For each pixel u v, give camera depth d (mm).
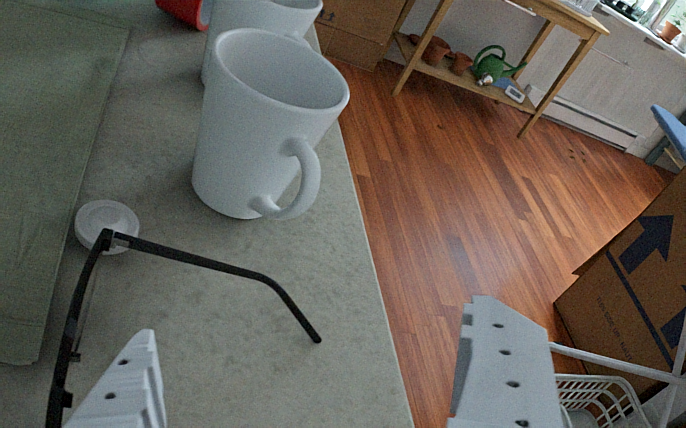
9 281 247
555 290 2178
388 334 346
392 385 317
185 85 448
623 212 3123
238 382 275
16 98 339
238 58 348
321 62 356
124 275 290
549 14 2622
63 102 357
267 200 345
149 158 366
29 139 319
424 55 2812
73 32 423
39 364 232
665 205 1713
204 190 350
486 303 113
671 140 1344
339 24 2748
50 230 280
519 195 2650
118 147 360
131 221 295
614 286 1844
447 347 1676
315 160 303
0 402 210
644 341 1678
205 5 545
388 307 1694
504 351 94
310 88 365
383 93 2808
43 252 268
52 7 437
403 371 1530
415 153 2489
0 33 380
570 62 2865
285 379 289
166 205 342
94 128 351
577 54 2823
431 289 1846
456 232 2166
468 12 3050
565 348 1677
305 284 346
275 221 377
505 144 3033
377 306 360
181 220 339
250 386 276
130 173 348
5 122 320
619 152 3949
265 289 329
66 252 283
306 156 301
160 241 319
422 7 2988
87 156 330
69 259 281
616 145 3942
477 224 2280
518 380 85
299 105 372
